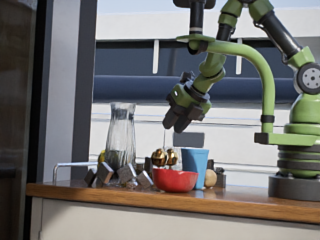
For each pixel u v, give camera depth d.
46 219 1.486
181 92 1.513
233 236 1.317
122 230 1.411
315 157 1.416
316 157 1.416
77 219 1.455
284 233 1.278
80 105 2.016
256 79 5.494
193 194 1.418
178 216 1.364
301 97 1.464
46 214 1.486
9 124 2.064
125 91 5.877
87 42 2.046
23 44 2.062
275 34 1.491
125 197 1.397
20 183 2.035
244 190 1.612
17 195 2.037
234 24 1.506
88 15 2.046
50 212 1.483
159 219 1.380
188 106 1.527
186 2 1.293
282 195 1.424
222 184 1.668
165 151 1.647
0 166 1.971
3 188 1.999
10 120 2.064
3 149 2.067
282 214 1.267
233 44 1.286
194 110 1.514
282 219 1.270
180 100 1.511
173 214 1.369
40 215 1.493
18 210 2.032
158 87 5.752
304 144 1.397
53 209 1.480
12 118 2.061
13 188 2.044
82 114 2.030
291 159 1.439
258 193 1.539
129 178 1.491
